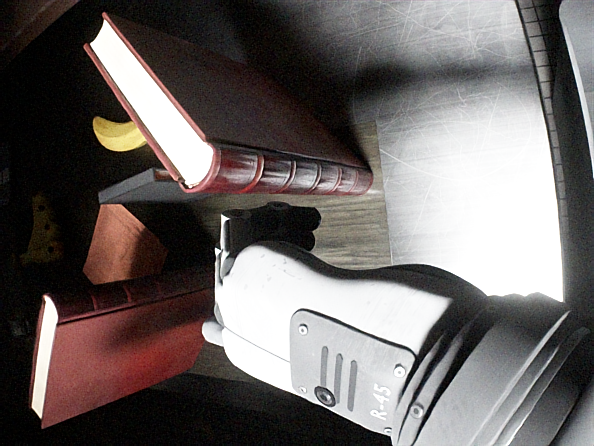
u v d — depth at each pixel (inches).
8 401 118.74
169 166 8.80
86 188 25.66
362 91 16.56
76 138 26.23
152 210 22.44
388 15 15.81
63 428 97.69
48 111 28.40
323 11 17.18
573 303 36.00
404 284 4.43
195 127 8.41
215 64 13.21
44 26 18.29
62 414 14.03
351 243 17.03
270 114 12.84
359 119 16.68
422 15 15.14
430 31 15.04
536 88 13.27
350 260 17.08
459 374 3.26
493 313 3.66
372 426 4.56
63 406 13.85
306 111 16.95
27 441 101.09
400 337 4.18
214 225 20.35
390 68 15.94
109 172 24.34
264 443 63.26
